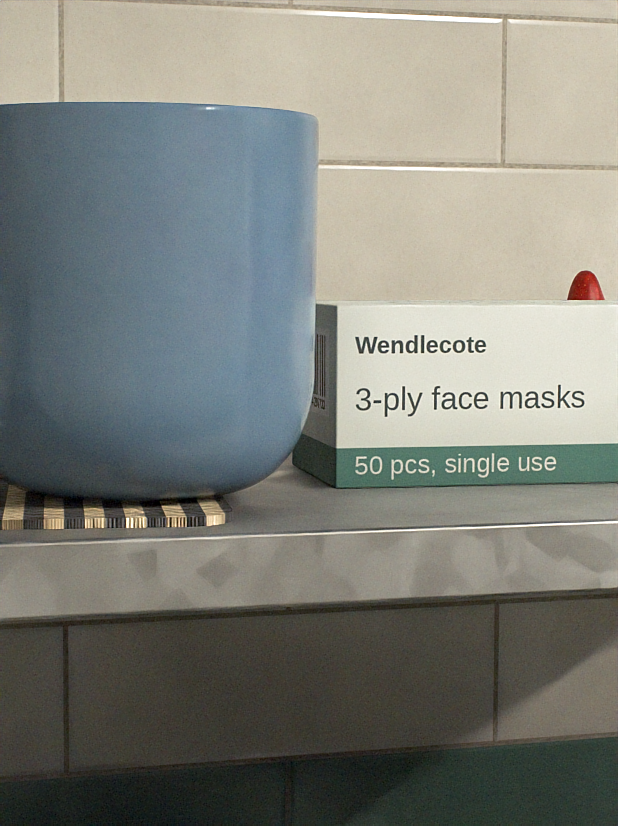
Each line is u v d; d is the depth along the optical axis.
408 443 0.846
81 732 1.189
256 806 1.227
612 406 0.866
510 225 1.242
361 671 1.239
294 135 0.745
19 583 0.681
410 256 1.224
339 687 1.236
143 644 1.195
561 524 0.741
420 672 1.251
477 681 1.264
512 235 1.243
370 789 1.248
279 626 1.220
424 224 1.224
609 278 1.265
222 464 0.741
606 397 0.864
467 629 1.258
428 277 1.228
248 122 0.723
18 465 0.743
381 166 1.213
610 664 1.291
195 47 1.171
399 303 0.868
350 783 1.244
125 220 0.708
